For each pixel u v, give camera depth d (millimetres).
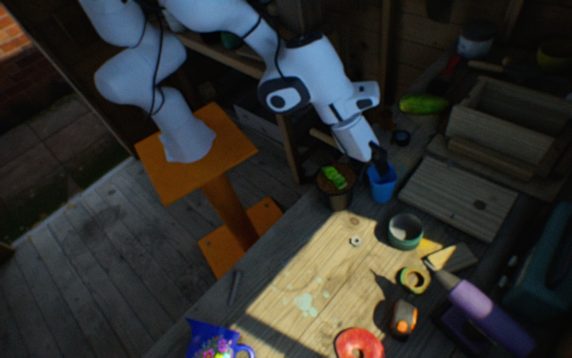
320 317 721
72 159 2584
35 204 2350
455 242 767
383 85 1680
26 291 1921
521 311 629
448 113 1011
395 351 657
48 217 2248
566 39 1010
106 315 1741
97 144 2642
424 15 1329
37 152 2717
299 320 725
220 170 1059
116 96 832
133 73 831
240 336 727
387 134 1004
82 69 1931
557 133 848
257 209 1961
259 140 2328
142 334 1645
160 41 818
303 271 792
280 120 1619
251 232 1598
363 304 721
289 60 617
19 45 2765
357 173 875
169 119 974
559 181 800
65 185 2412
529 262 611
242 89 2369
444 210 781
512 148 807
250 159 2234
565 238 611
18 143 2842
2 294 1938
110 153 2540
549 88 998
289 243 843
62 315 1787
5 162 2710
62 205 2290
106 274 1892
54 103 3127
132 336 1648
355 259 786
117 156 2504
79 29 1763
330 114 671
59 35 1779
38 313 1822
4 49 2713
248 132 2398
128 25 733
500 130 796
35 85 2968
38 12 1676
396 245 768
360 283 750
